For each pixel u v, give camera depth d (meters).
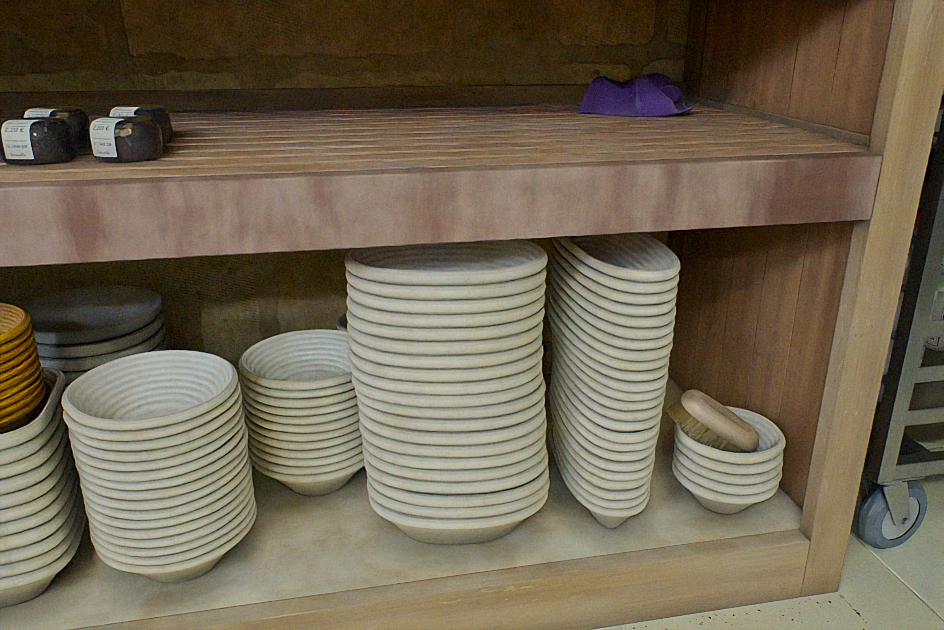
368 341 0.988
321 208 0.825
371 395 1.015
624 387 1.034
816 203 0.945
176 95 1.292
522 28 1.415
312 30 1.339
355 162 0.899
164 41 1.299
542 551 1.112
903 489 1.219
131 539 0.960
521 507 1.070
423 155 0.929
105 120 0.865
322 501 1.221
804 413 1.189
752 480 1.125
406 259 1.073
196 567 1.013
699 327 1.491
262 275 1.476
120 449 0.908
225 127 1.126
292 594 1.030
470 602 1.049
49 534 0.956
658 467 1.315
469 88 1.384
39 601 1.018
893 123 0.928
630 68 1.479
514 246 1.068
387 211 0.840
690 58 1.446
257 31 1.323
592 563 1.089
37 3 1.244
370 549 1.115
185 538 0.967
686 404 1.170
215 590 1.037
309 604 1.013
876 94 0.995
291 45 1.341
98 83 1.302
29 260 0.784
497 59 1.421
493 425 1.016
